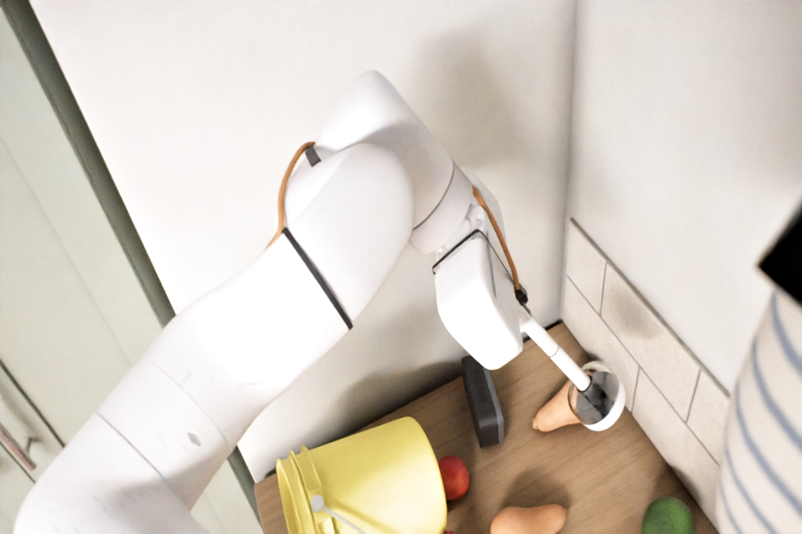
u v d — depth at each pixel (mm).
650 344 858
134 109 639
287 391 949
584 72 824
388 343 985
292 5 650
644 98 723
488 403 948
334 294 405
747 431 167
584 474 923
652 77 699
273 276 394
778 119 556
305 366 421
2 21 701
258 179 740
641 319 860
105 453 362
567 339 1087
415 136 511
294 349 406
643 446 937
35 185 809
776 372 150
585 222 944
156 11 599
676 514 793
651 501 881
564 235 1023
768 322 156
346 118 490
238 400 406
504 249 592
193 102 660
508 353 533
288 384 427
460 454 976
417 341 1011
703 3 597
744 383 170
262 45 659
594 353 1029
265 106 696
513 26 774
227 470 1253
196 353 395
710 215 678
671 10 639
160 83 636
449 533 814
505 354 534
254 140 712
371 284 425
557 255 1043
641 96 728
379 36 708
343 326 419
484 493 929
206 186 717
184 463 381
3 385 943
